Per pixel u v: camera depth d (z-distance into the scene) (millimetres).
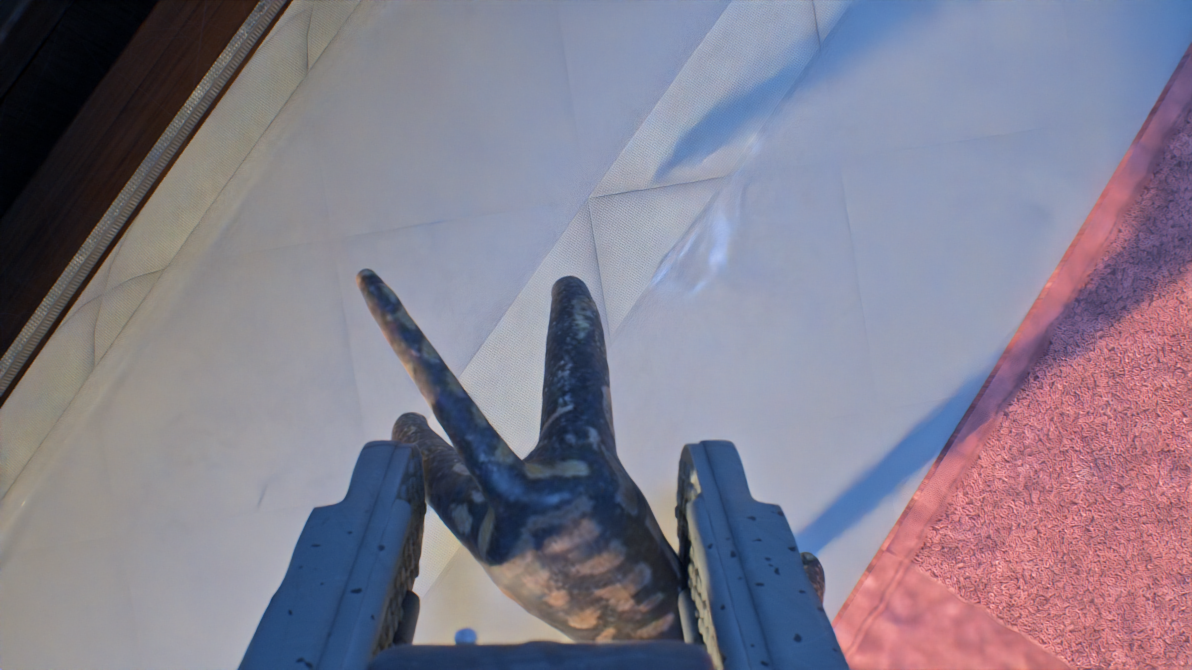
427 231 262
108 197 341
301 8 270
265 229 261
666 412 265
